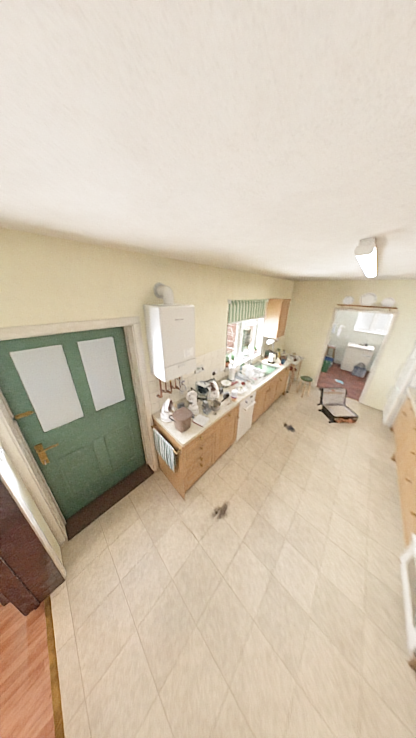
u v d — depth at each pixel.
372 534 1.725
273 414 3.390
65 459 1.607
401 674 1.089
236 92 0.264
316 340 4.135
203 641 1.173
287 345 4.649
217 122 0.312
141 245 1.204
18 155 0.405
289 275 2.884
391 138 0.333
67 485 1.677
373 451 2.649
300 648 1.160
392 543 1.667
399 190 0.494
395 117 0.294
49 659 1.101
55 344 1.334
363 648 1.166
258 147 0.363
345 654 1.145
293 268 2.075
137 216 0.726
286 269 2.179
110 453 1.933
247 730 0.938
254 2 0.182
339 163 0.400
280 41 0.209
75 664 1.089
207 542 1.636
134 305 1.526
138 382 1.805
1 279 0.958
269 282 3.240
